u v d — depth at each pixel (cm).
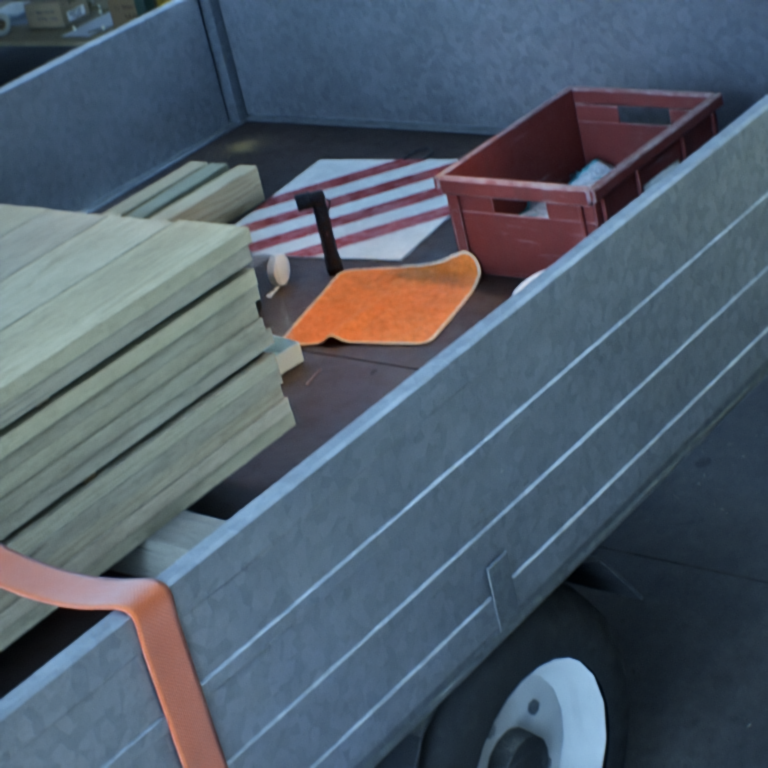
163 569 227.5
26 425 208.5
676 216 234.1
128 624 168.1
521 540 216.5
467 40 342.5
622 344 228.0
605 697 253.3
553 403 217.8
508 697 234.4
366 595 195.2
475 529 209.0
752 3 300.7
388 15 351.3
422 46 350.0
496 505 211.6
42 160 351.3
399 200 327.9
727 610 311.6
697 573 323.3
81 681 164.4
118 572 234.6
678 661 302.0
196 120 381.8
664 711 291.2
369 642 196.2
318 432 257.0
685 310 239.0
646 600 319.5
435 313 282.6
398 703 201.7
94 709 166.5
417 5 345.7
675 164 287.9
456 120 354.0
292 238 322.6
